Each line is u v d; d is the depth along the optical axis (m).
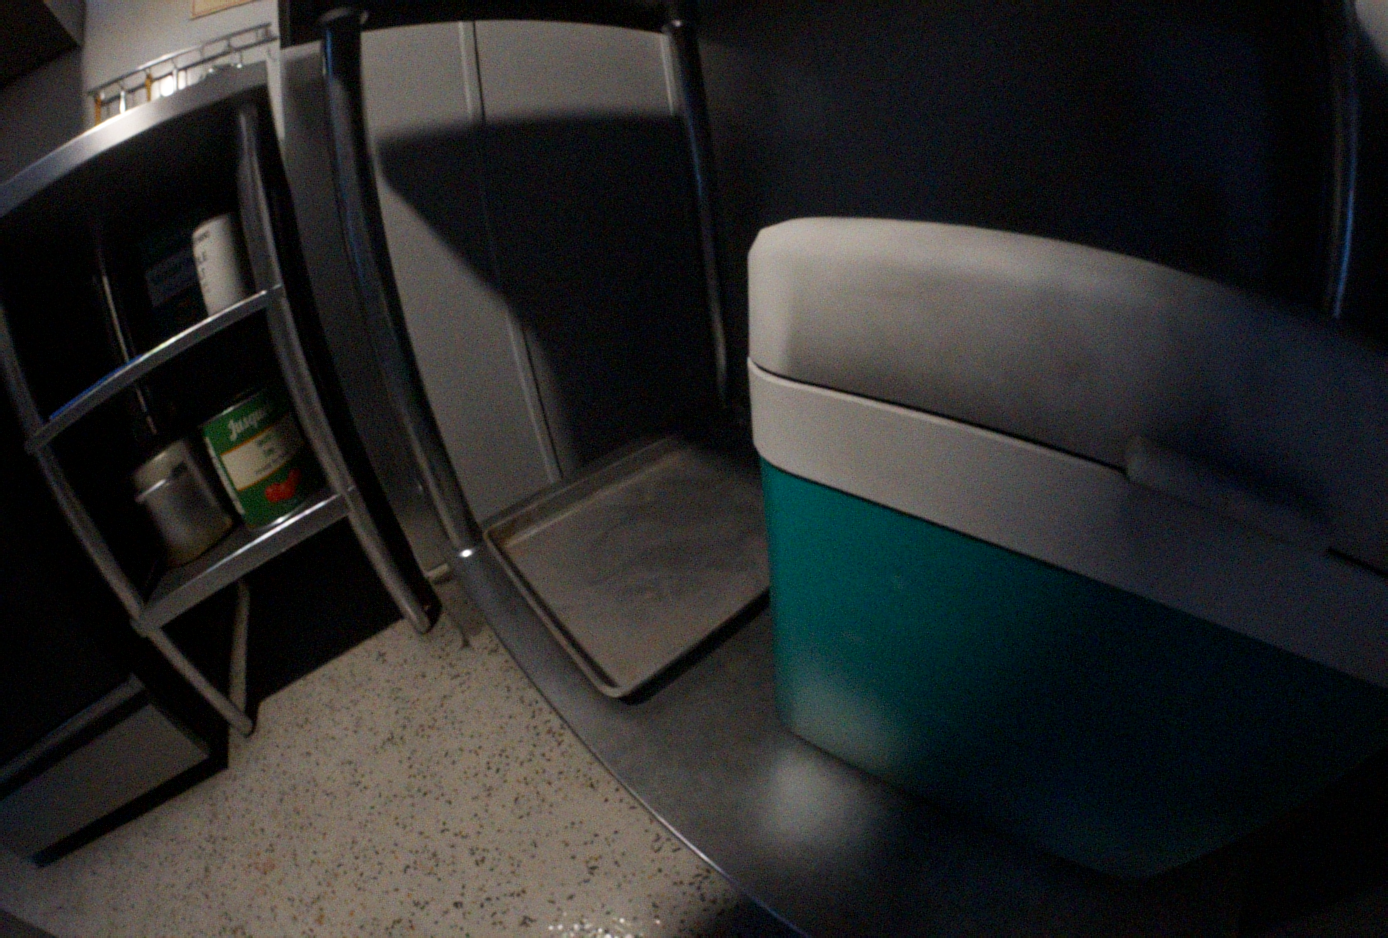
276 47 0.464
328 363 0.890
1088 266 0.073
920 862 0.170
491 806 0.420
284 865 0.272
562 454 0.697
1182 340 0.059
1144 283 0.063
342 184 0.285
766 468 0.184
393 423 0.501
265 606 0.737
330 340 0.415
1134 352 0.070
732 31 0.486
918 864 0.170
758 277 0.146
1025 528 0.108
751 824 0.219
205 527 0.424
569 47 0.467
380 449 0.497
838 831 0.204
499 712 0.548
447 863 0.342
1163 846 0.077
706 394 0.877
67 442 0.249
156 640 0.318
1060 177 0.313
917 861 0.172
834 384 0.138
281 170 0.535
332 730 0.491
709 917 0.297
